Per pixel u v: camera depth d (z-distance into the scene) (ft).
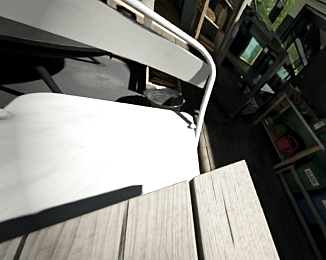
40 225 0.535
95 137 0.828
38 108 0.717
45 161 0.636
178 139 1.266
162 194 0.371
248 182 0.665
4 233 0.474
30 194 0.558
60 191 0.619
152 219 0.325
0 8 0.520
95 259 0.237
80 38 0.716
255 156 4.150
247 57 19.549
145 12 0.730
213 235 0.405
